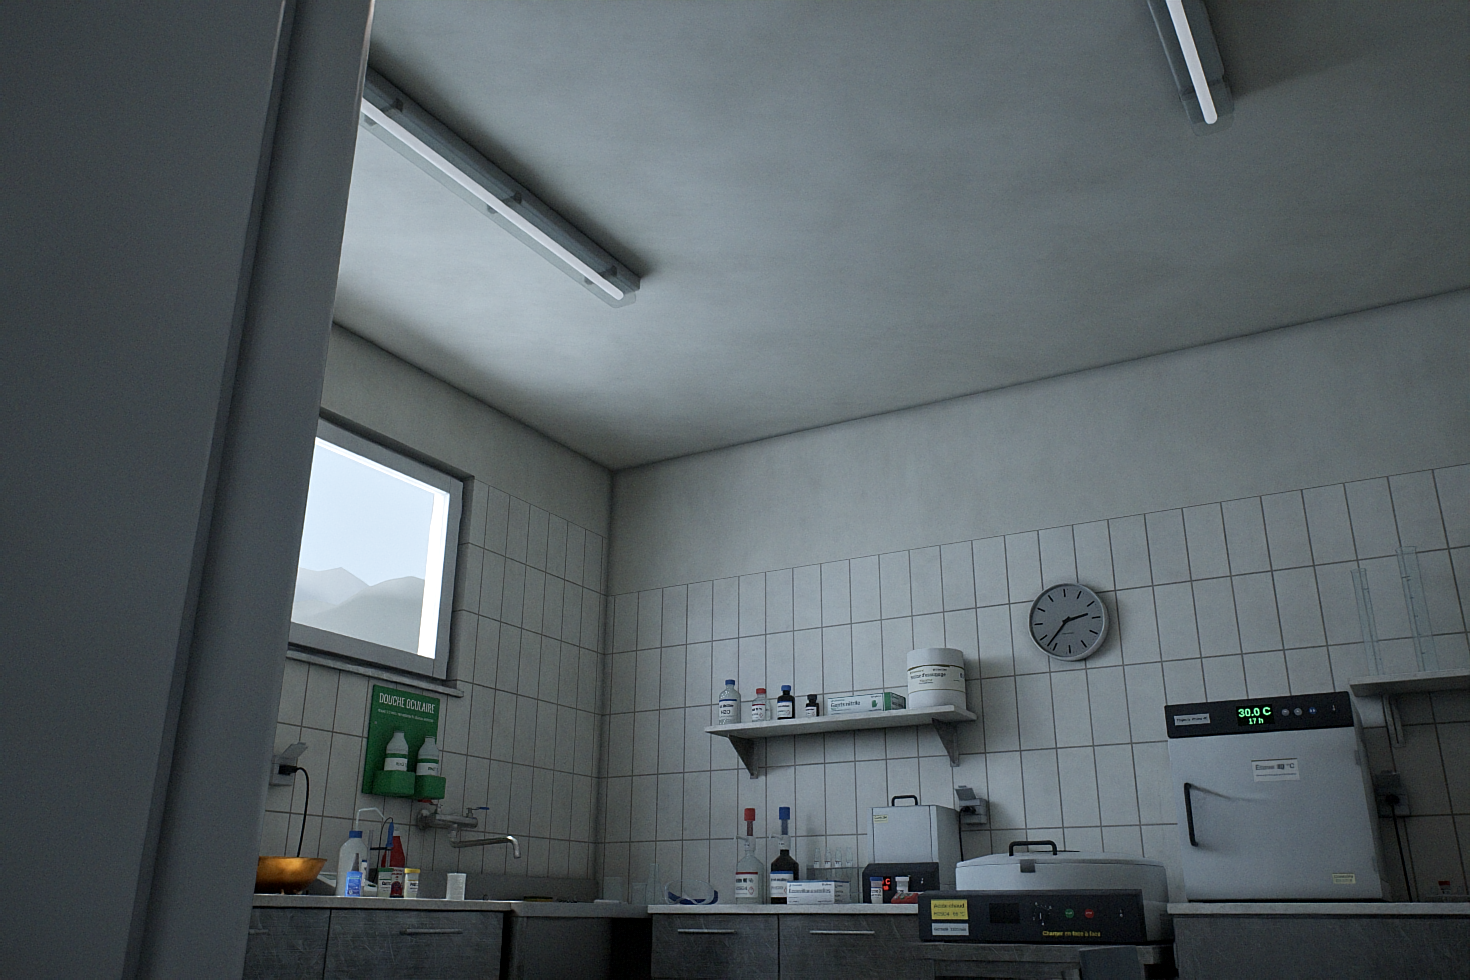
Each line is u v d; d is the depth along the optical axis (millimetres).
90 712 507
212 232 603
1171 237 3406
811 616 4485
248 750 571
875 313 3840
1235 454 3872
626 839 4604
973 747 4021
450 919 3122
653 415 4621
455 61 2728
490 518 4443
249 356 617
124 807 513
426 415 4236
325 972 2756
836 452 4647
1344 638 3550
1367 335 3775
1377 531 3591
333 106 692
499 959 3254
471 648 4237
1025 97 2834
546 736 4514
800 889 3612
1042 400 4272
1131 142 2995
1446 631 3422
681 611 4793
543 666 4568
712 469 4928
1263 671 3635
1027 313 3833
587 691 4781
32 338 512
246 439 603
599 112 2896
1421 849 3296
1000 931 3082
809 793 4274
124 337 550
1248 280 3630
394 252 3507
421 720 3958
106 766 509
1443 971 2701
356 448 3946
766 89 2813
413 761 3897
